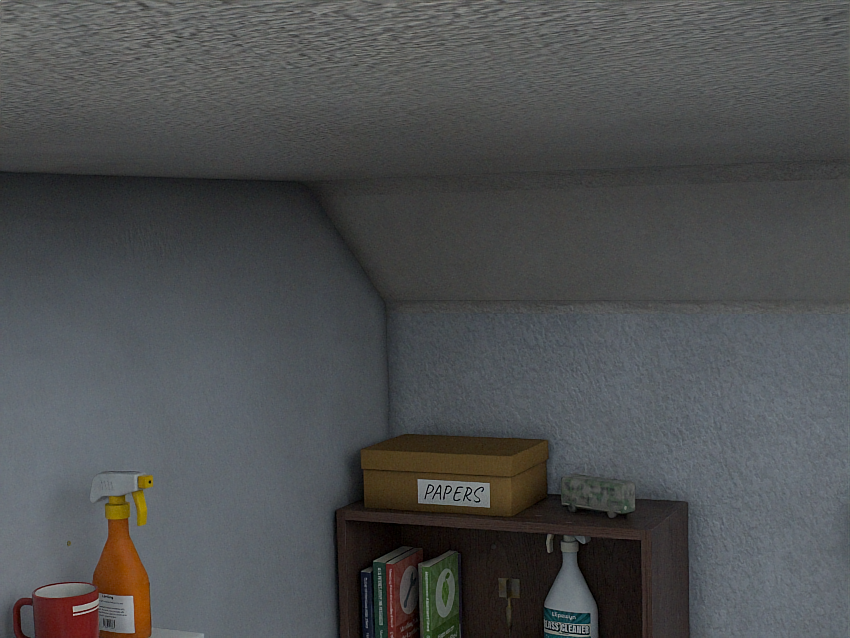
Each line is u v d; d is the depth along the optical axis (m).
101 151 1.400
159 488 2.118
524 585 2.725
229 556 2.297
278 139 1.289
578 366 2.672
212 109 0.946
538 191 2.392
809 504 2.512
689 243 2.417
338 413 2.643
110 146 1.323
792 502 2.524
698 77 0.814
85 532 1.956
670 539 2.483
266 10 0.521
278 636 2.441
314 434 2.559
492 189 2.416
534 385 2.711
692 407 2.587
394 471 2.593
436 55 0.676
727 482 2.570
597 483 2.489
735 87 0.883
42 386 1.873
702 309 2.566
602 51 0.676
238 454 2.322
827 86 0.890
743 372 2.544
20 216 1.832
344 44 0.626
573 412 2.682
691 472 2.596
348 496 2.681
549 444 2.706
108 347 2.004
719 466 2.574
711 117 1.147
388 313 2.828
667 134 1.368
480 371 2.755
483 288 2.692
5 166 1.649
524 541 2.719
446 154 1.656
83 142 1.253
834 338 2.474
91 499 1.887
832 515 2.496
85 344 1.956
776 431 2.527
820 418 2.493
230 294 2.299
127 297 2.044
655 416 2.617
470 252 2.597
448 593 2.659
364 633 2.648
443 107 0.982
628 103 0.987
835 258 2.357
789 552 2.532
